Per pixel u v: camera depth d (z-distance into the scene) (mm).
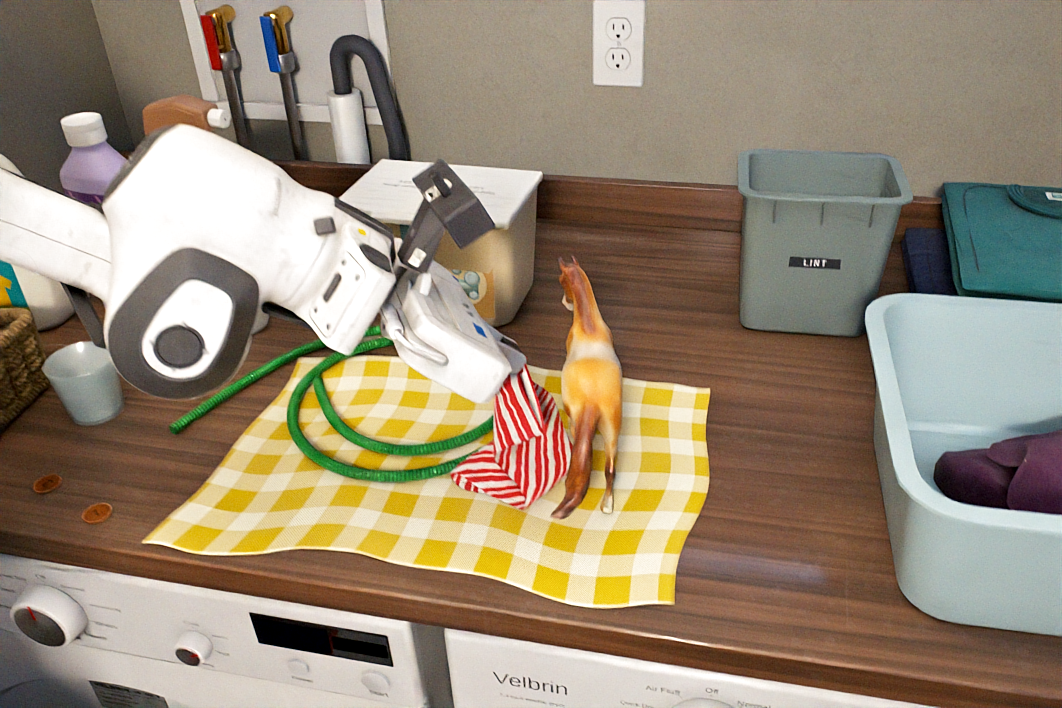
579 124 1252
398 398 898
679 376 919
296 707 859
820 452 813
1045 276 851
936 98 1129
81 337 1019
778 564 703
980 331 781
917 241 1082
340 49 1215
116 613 826
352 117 1263
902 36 1098
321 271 609
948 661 623
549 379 917
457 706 789
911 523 619
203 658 805
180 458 833
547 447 791
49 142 1256
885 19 1092
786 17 1115
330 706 845
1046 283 842
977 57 1093
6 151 1183
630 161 1266
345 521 755
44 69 1234
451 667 758
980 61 1094
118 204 562
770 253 923
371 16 1219
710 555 713
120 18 1315
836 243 903
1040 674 611
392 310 618
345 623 755
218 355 591
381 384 922
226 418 883
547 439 795
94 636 857
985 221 952
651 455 815
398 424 863
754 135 1207
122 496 792
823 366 925
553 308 1040
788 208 889
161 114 887
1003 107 1118
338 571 711
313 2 1234
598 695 734
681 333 986
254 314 605
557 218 1237
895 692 627
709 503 762
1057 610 614
